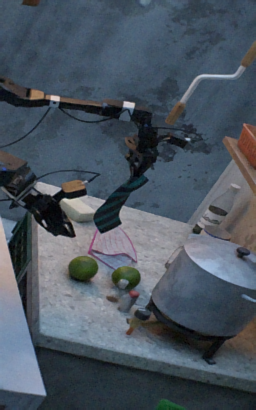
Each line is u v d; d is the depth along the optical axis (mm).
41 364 1870
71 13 3553
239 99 3854
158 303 1920
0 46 3606
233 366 1972
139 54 3689
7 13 3525
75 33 3606
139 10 3574
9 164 1511
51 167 3960
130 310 2048
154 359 1880
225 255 1896
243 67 2577
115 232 2418
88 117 3836
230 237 2555
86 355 1854
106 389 1932
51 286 2014
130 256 2303
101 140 3906
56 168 3965
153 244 2472
